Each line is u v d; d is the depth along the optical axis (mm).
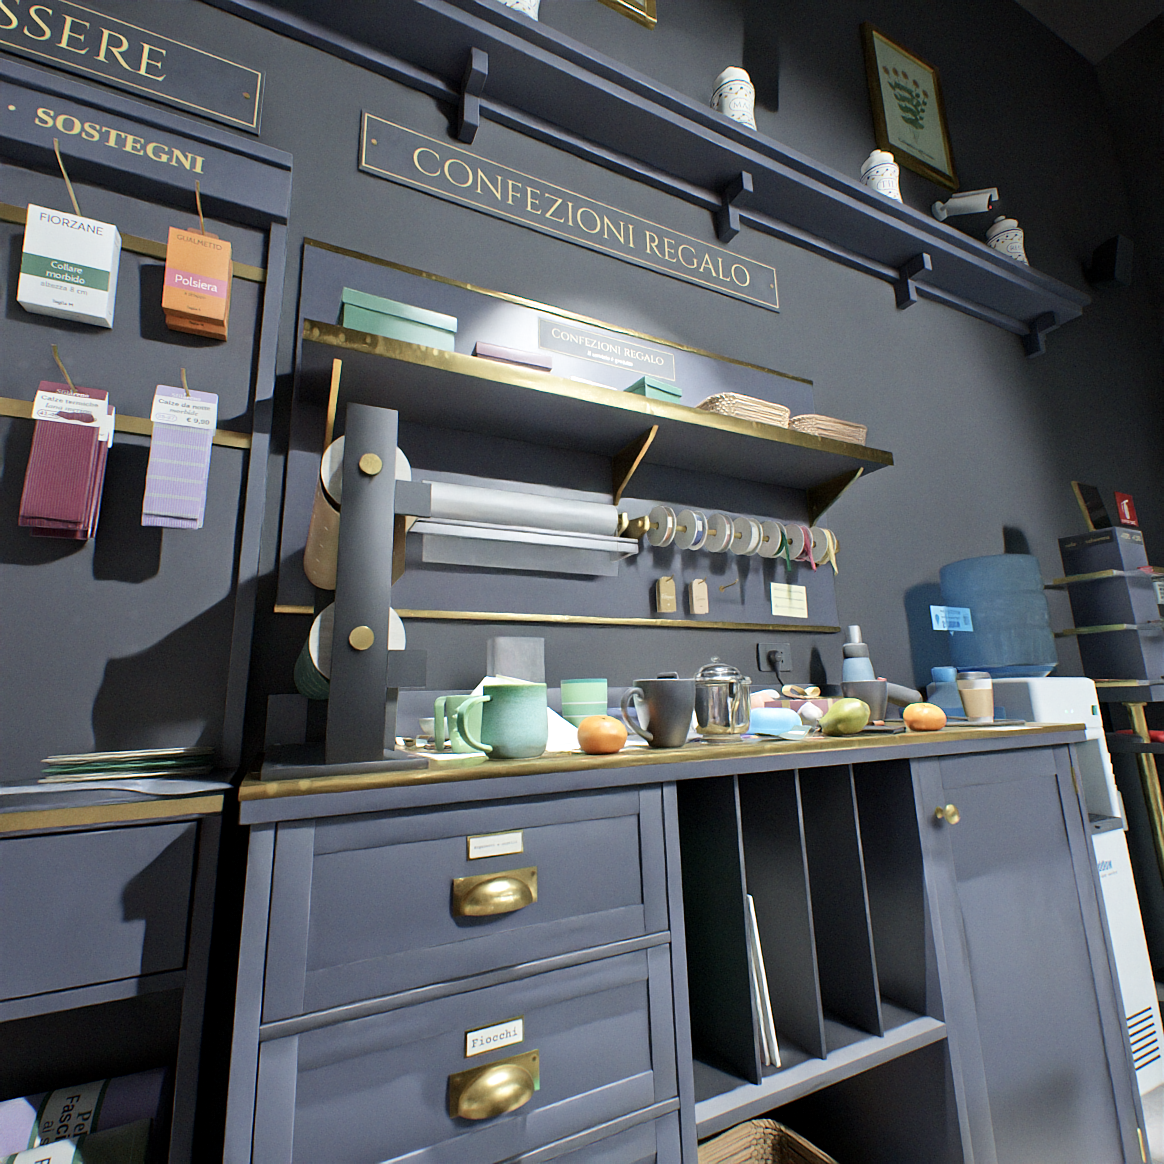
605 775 775
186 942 717
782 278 2069
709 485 1718
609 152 1780
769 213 2053
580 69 1597
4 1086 884
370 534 726
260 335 1246
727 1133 1117
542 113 1681
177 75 1286
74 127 1120
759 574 1737
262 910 604
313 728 1139
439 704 953
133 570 1072
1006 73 3217
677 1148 745
